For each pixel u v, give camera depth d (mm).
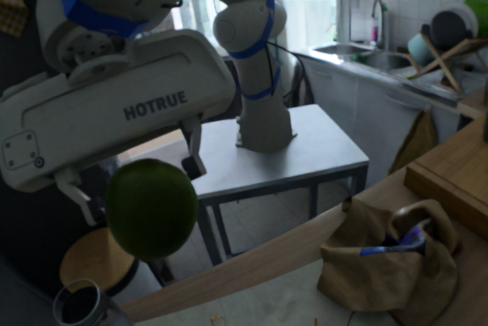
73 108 183
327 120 860
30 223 882
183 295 398
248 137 753
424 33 951
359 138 1524
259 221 1743
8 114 167
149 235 164
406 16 1458
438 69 1130
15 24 595
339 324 326
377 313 327
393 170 1259
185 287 410
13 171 161
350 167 661
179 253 1596
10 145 164
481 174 442
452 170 469
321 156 697
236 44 550
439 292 308
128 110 195
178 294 400
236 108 2091
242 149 778
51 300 869
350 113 1521
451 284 312
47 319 1002
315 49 1820
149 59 206
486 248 361
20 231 873
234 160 736
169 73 209
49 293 1053
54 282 1042
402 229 411
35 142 170
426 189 477
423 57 1053
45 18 174
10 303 793
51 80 182
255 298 381
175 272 1480
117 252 869
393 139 1285
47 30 173
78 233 1000
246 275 418
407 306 318
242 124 746
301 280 395
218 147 805
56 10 170
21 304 863
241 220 1771
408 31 1494
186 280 421
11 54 630
